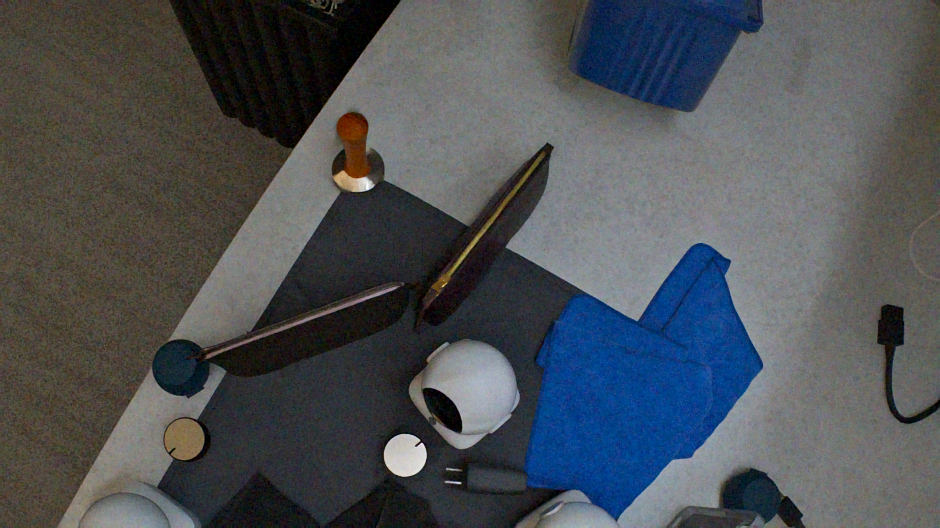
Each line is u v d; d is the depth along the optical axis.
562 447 0.721
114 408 1.522
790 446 0.735
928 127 0.810
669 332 0.732
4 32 1.662
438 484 0.712
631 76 0.681
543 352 0.728
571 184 0.771
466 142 0.774
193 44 1.326
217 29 1.234
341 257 0.746
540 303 0.747
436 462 0.711
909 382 0.753
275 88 1.355
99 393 1.526
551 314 0.745
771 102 0.802
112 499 0.589
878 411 0.746
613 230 0.765
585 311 0.745
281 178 0.758
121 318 1.555
